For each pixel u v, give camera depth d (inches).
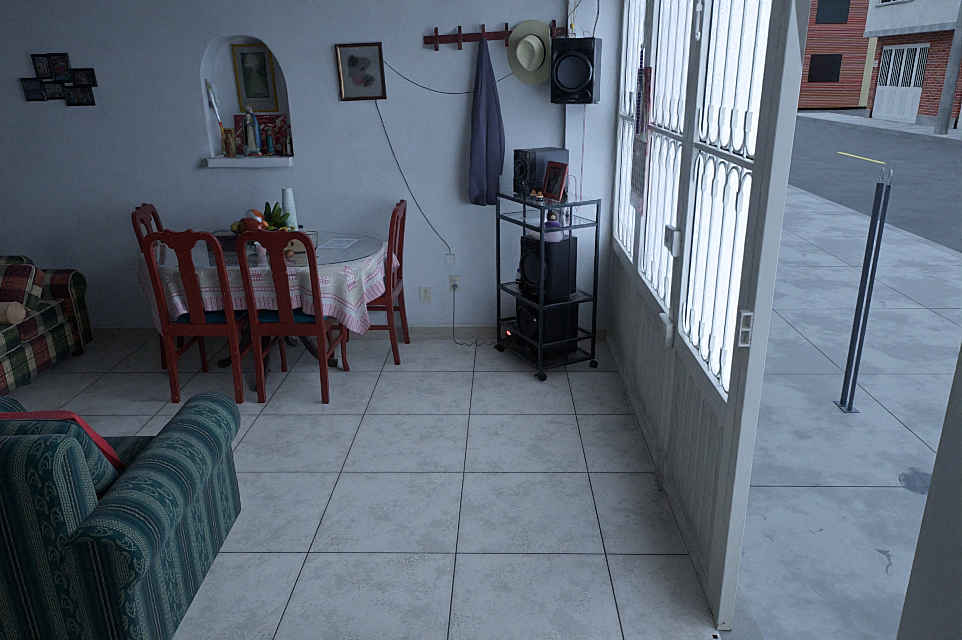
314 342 189.17
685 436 107.89
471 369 170.62
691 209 103.89
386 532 110.74
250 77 176.59
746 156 81.41
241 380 154.15
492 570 102.00
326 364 152.18
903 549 105.40
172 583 87.32
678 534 109.31
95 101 172.32
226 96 178.73
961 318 200.14
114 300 189.10
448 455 132.61
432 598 96.78
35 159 177.32
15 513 72.96
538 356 162.11
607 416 146.62
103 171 177.86
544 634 90.37
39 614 77.23
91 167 177.61
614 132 169.26
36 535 73.81
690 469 105.15
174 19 165.75
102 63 169.39
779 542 107.22
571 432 140.36
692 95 100.91
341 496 120.31
